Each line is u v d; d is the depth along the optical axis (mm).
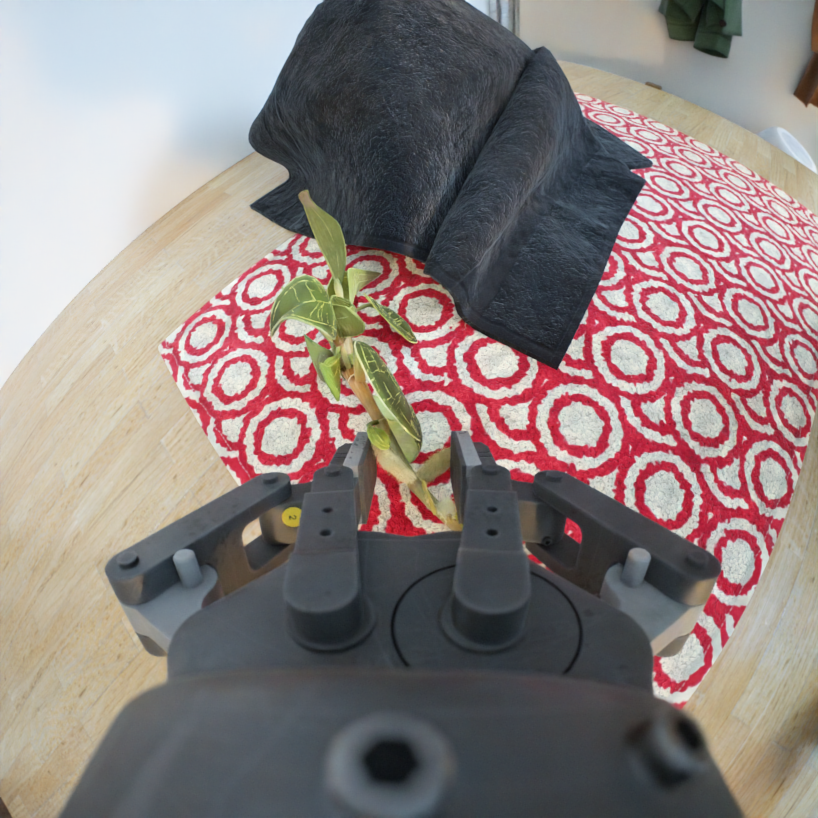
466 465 115
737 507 132
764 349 165
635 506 142
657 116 323
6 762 84
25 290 236
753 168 267
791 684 88
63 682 126
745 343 169
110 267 296
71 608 148
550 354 176
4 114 125
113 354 233
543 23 711
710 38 401
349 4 146
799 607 105
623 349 177
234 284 236
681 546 65
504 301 192
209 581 69
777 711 84
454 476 137
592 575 81
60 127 178
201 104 271
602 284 198
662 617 55
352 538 69
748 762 76
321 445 174
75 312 274
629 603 61
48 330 273
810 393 148
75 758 101
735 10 288
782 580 114
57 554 165
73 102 172
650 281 196
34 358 258
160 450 189
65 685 125
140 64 195
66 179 214
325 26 158
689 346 173
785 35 277
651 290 193
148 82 214
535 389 173
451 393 178
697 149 275
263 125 225
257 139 244
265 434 180
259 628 52
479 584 52
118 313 256
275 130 221
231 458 176
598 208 225
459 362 185
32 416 222
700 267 198
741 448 144
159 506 173
